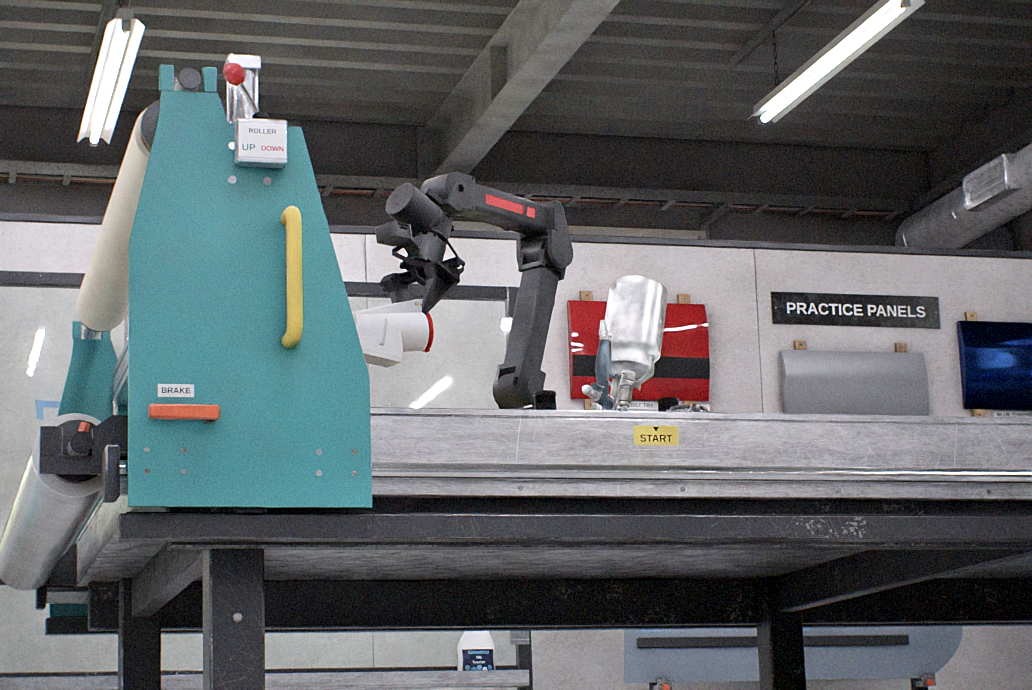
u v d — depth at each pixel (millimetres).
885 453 3422
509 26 9789
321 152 11091
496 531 3189
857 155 11869
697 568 4671
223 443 3089
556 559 4414
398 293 3638
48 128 10756
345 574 4573
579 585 4817
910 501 3482
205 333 3115
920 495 3399
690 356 7109
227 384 3108
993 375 7376
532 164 11373
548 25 9363
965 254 7489
